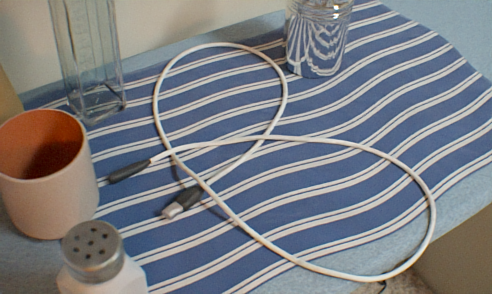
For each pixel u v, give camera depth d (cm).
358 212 53.2
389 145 59.9
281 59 68.2
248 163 56.2
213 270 47.3
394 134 61.1
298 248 49.7
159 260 47.4
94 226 37.7
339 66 67.0
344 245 50.4
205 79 64.3
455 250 136.5
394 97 65.4
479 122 63.9
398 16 77.5
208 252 48.5
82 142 48.3
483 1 83.3
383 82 67.1
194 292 45.6
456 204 55.1
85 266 35.4
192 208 51.6
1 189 43.4
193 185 53.5
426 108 64.6
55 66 68.6
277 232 50.7
